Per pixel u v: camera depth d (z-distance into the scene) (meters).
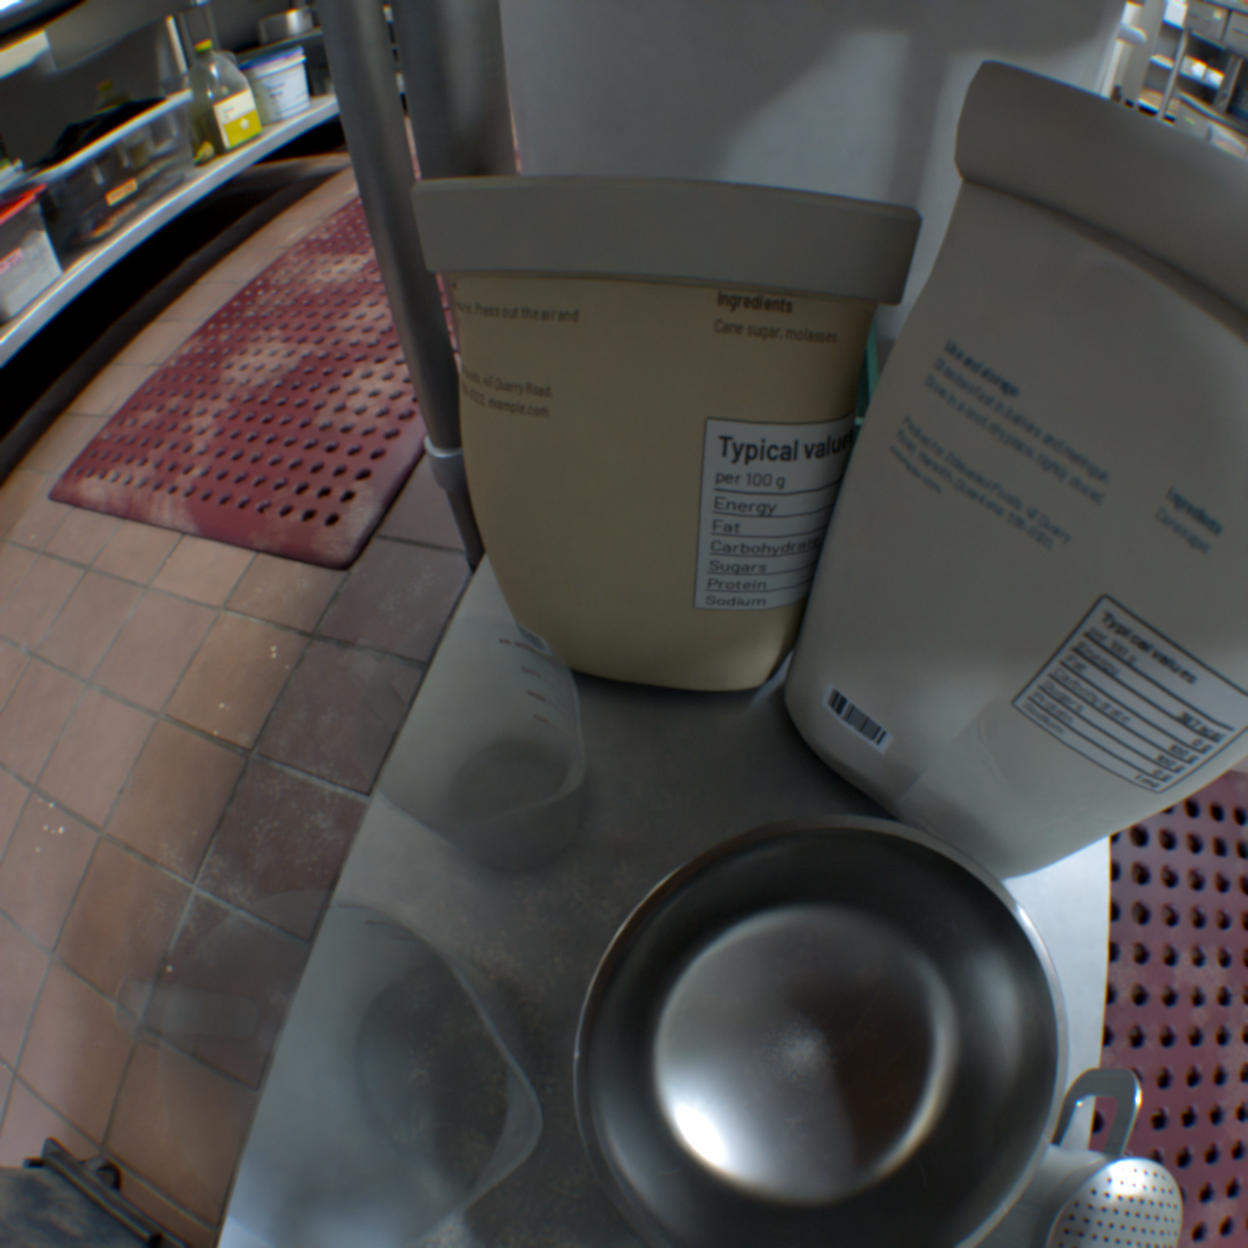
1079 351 0.149
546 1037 0.288
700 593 0.299
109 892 0.551
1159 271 0.130
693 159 0.645
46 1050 0.444
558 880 0.332
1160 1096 0.429
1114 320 0.141
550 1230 0.234
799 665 0.333
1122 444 0.148
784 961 0.304
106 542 0.826
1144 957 0.516
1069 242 0.142
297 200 1.536
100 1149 0.399
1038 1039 0.224
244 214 1.521
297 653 0.719
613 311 0.223
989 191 0.152
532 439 0.247
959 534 0.192
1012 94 0.123
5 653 0.716
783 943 0.306
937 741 0.263
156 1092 0.445
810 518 0.261
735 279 0.212
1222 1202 0.350
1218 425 0.131
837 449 0.241
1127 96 2.836
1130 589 0.159
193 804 0.614
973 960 0.267
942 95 0.510
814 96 0.551
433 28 0.171
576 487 0.256
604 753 0.372
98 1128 0.410
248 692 0.691
